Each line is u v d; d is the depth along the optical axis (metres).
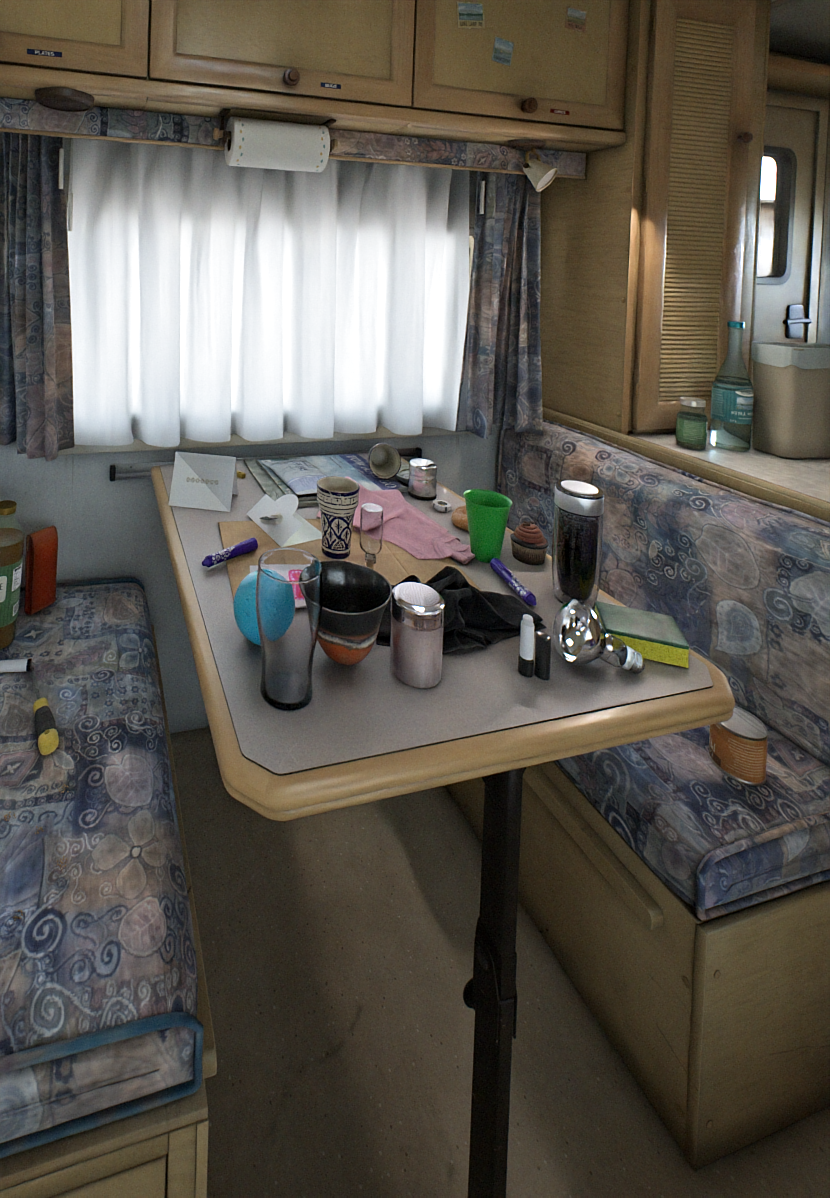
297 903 1.142
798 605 0.993
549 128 1.419
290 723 0.666
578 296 1.618
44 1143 0.593
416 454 1.689
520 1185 0.799
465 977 1.031
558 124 1.447
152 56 1.176
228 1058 0.917
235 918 1.112
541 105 1.416
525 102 1.380
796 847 0.854
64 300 1.356
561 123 1.437
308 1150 0.824
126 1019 0.626
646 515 1.265
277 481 1.376
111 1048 0.608
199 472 1.266
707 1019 0.812
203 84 1.212
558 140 1.455
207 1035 0.711
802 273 2.082
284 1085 0.889
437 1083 0.896
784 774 0.940
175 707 1.543
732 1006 0.823
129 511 1.494
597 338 1.554
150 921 0.710
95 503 1.471
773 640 1.030
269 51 1.246
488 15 1.379
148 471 1.499
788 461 1.313
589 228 1.586
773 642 1.030
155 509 1.511
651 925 0.863
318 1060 0.918
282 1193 0.785
